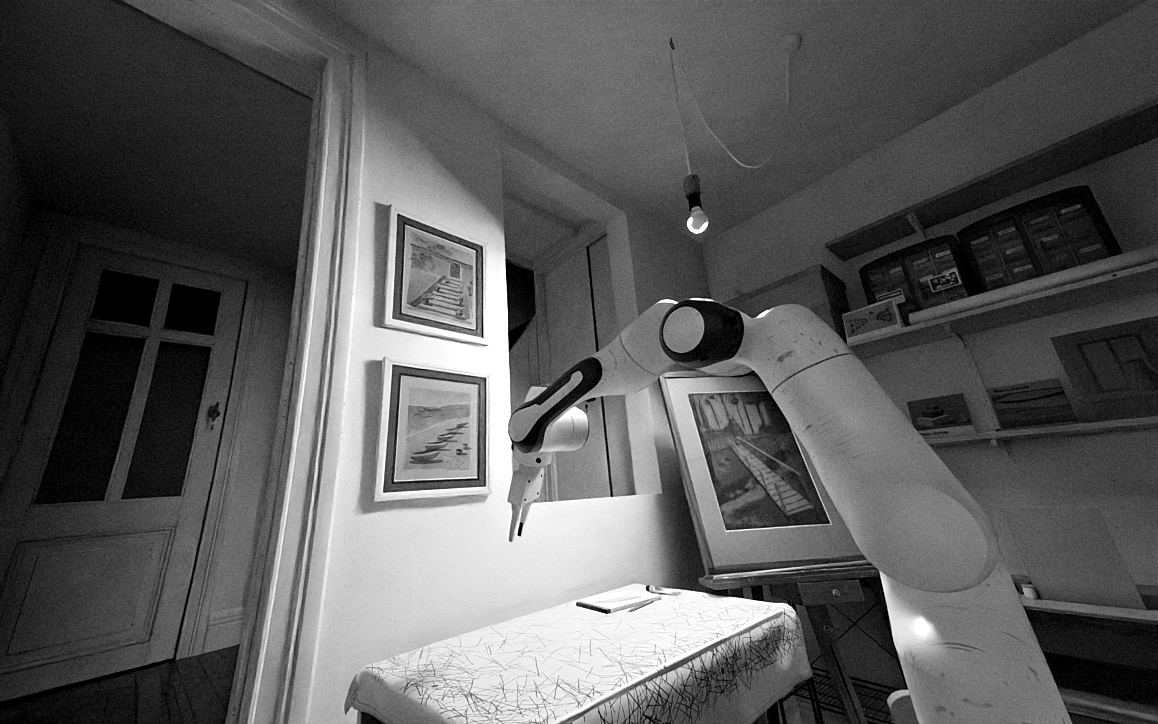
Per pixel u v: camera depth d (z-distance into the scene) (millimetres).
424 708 751
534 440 829
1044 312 1679
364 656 1041
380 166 1420
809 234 2397
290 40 1339
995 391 1784
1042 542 1342
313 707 962
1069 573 1302
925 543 397
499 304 1591
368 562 1092
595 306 2577
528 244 2842
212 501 2398
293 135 1957
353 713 1003
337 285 1200
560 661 884
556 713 674
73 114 1841
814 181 2416
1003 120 1914
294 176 2179
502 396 1488
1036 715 404
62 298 2282
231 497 2441
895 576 418
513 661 906
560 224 2596
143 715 1553
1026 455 1713
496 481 1384
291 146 2012
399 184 1448
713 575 1360
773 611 1138
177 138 1956
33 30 1555
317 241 1203
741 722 914
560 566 1462
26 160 2046
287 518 999
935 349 1940
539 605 1372
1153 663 1478
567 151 2053
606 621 1129
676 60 1596
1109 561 1260
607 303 2503
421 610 1144
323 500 1037
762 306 2174
